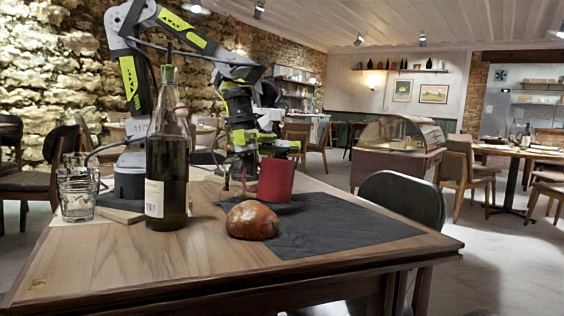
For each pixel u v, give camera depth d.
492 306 2.029
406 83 8.626
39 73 3.831
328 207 0.915
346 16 6.261
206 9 5.720
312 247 0.647
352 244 0.674
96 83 4.354
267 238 0.676
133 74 0.741
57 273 0.498
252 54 6.909
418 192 1.171
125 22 0.719
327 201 0.974
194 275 0.518
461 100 8.018
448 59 8.099
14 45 3.623
